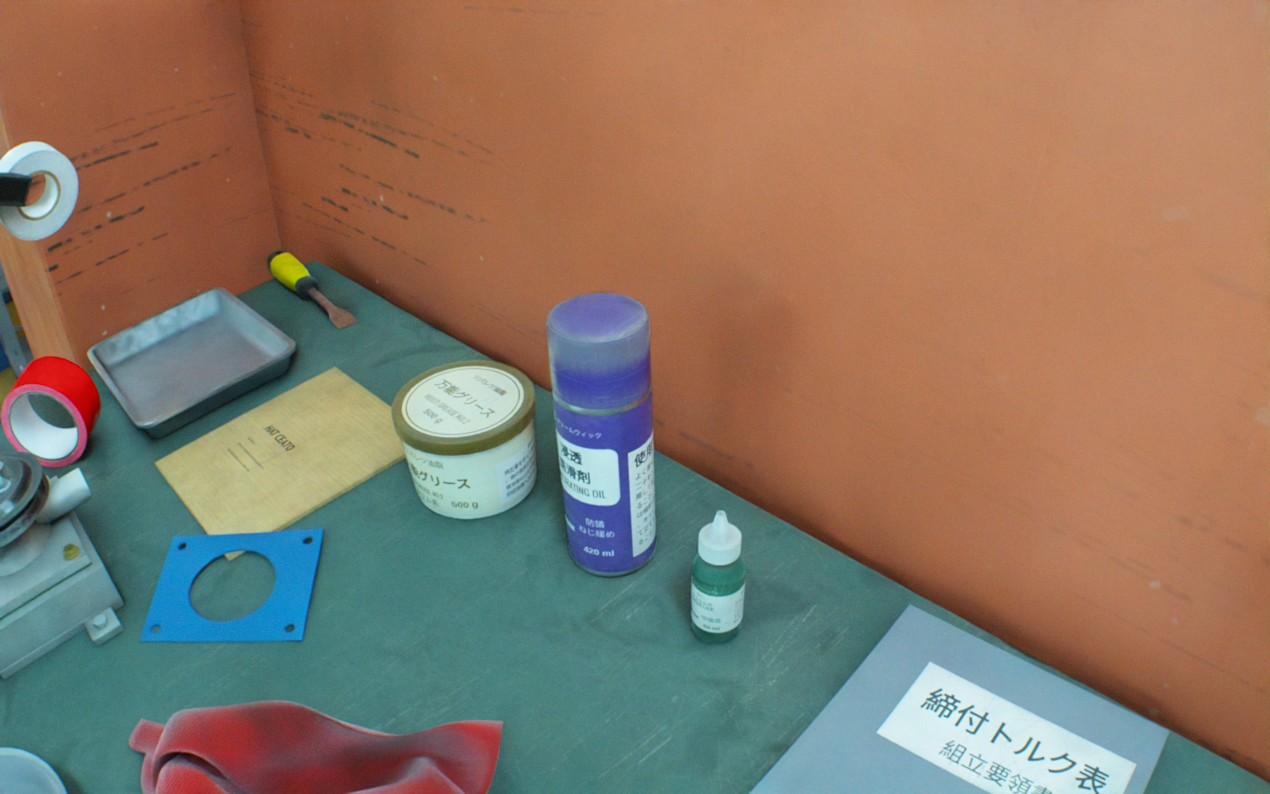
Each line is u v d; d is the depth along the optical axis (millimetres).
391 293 1031
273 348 916
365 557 676
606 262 733
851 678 558
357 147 939
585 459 596
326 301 997
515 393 709
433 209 883
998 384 525
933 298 532
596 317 564
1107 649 545
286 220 1170
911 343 559
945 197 493
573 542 656
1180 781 477
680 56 578
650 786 513
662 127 621
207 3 972
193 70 1002
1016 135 442
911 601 628
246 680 573
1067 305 467
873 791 487
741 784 512
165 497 734
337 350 928
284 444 789
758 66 539
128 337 931
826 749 514
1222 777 473
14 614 550
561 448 609
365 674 583
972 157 468
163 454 786
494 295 874
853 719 531
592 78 645
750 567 663
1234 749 492
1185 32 346
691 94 588
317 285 1022
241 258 1179
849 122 514
